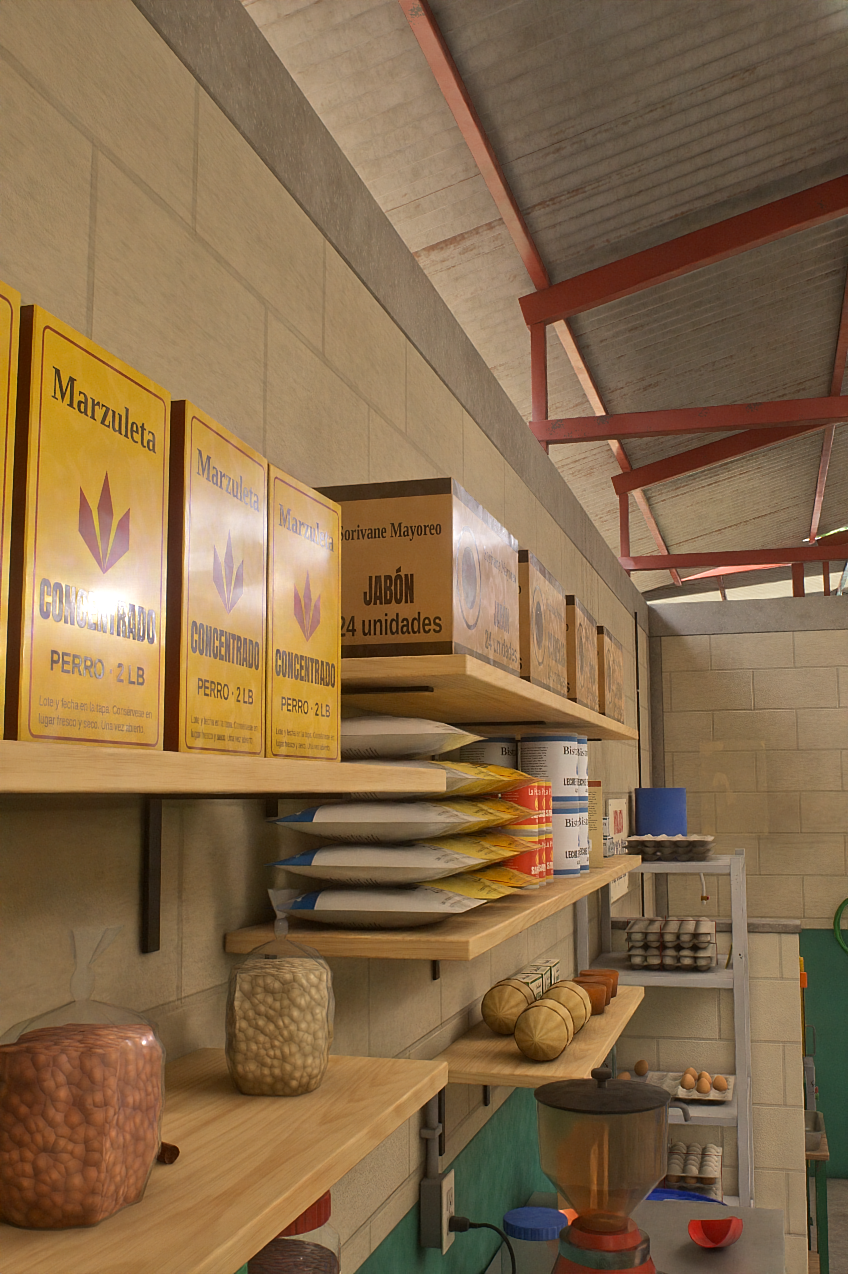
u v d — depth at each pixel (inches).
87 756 22.74
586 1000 89.20
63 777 21.94
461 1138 88.61
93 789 22.94
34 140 40.12
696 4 98.61
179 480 34.60
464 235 125.13
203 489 35.82
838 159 130.34
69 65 42.35
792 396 206.09
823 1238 158.41
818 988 228.11
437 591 52.52
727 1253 96.15
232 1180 32.07
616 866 95.94
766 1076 154.62
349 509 54.05
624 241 135.86
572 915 140.45
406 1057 76.36
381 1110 39.24
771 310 166.67
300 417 62.88
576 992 88.58
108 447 30.86
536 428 135.60
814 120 120.30
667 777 240.12
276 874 57.59
